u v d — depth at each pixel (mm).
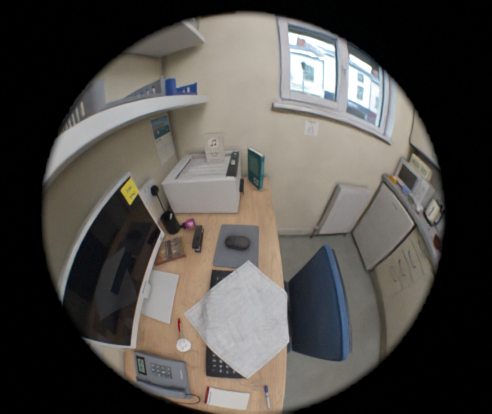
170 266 548
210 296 446
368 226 1129
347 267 1182
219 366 257
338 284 324
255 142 845
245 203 821
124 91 263
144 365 176
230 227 695
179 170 711
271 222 715
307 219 1358
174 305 428
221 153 762
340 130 696
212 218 746
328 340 246
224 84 565
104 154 298
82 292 114
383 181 890
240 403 132
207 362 266
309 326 385
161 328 350
